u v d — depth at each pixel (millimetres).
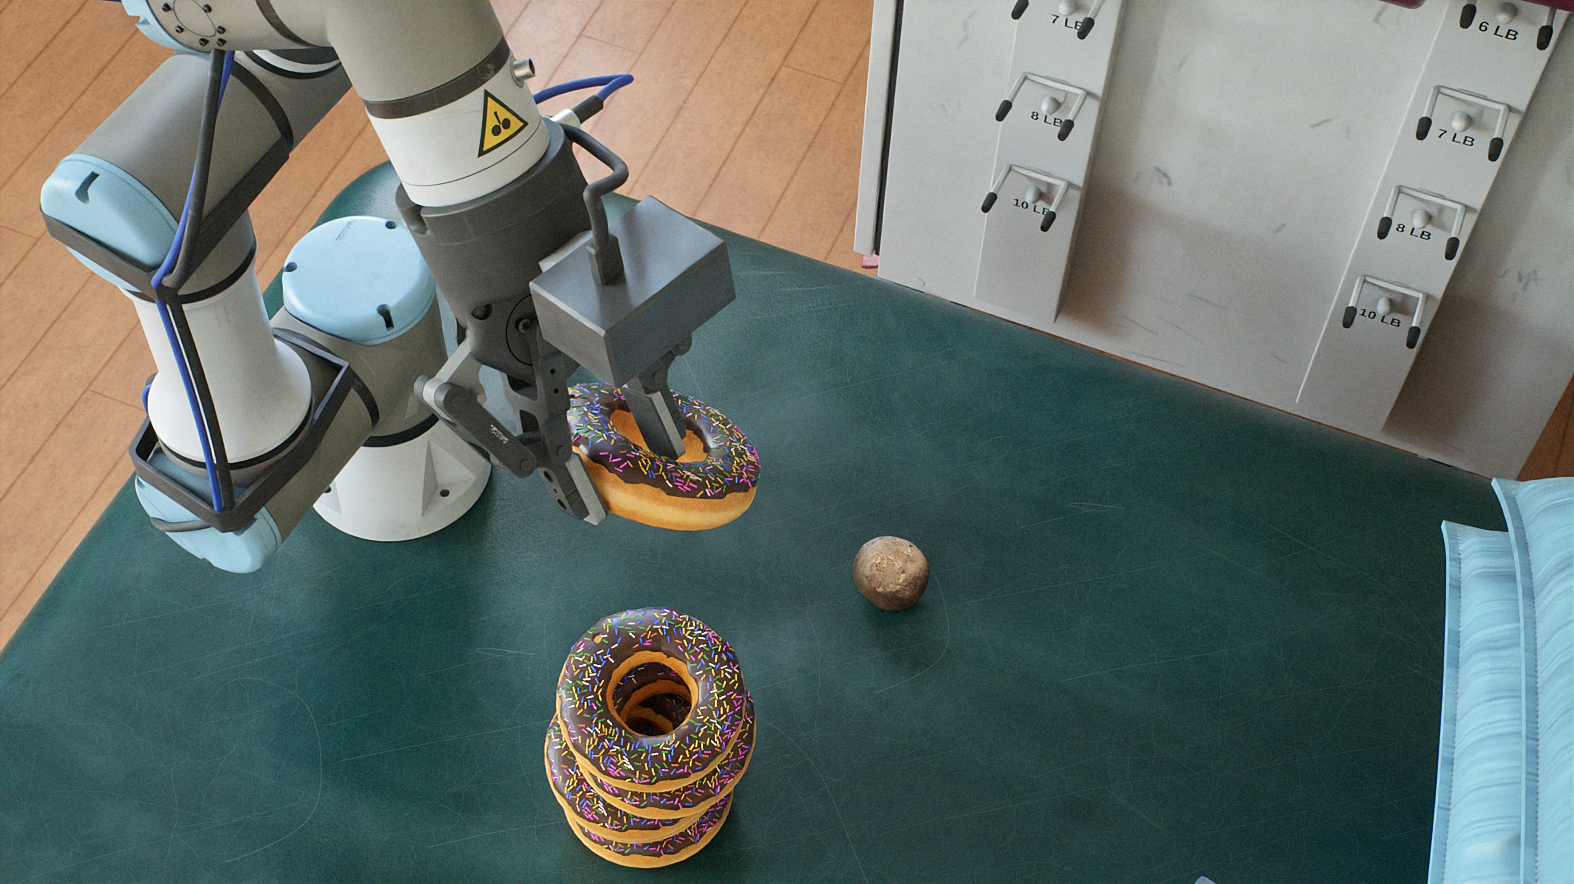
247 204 1062
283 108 1066
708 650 1170
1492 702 1118
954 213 1926
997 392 1491
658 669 1200
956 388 1492
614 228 835
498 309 879
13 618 1944
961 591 1394
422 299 1270
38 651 1353
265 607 1373
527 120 846
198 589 1379
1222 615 1387
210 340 1112
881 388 1491
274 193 2253
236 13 837
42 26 2388
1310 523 1431
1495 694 1120
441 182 839
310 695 1338
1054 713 1344
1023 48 1704
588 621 1373
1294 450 1467
